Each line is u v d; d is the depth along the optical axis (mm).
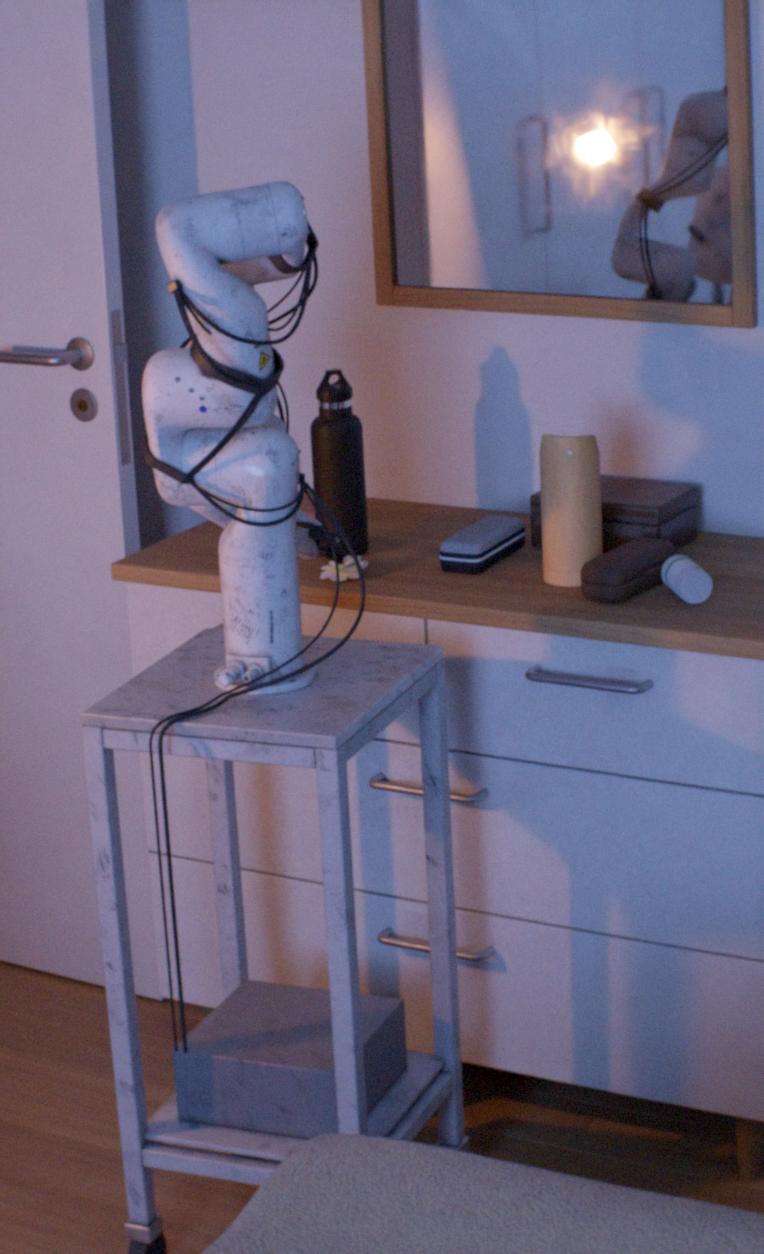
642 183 3692
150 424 3150
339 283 4002
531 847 3579
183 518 4270
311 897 3792
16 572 4167
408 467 4030
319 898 3786
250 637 3231
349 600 3599
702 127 3622
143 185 4133
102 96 3857
